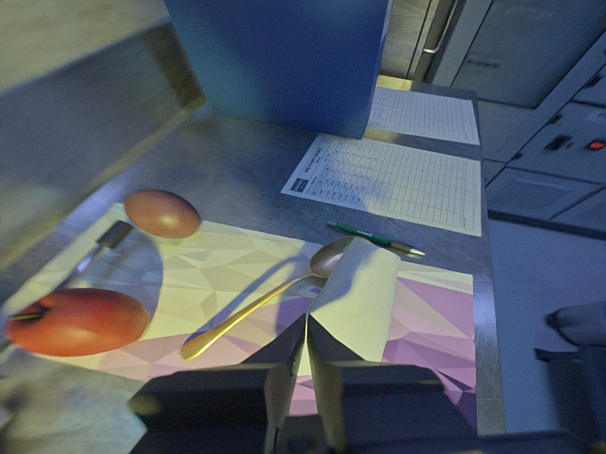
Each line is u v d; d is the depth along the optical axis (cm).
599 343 101.8
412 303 21.7
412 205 28.5
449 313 21.4
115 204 25.2
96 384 16.8
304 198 27.9
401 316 20.9
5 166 18.9
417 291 22.3
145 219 18.7
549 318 115.4
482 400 18.1
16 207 20.2
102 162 25.5
